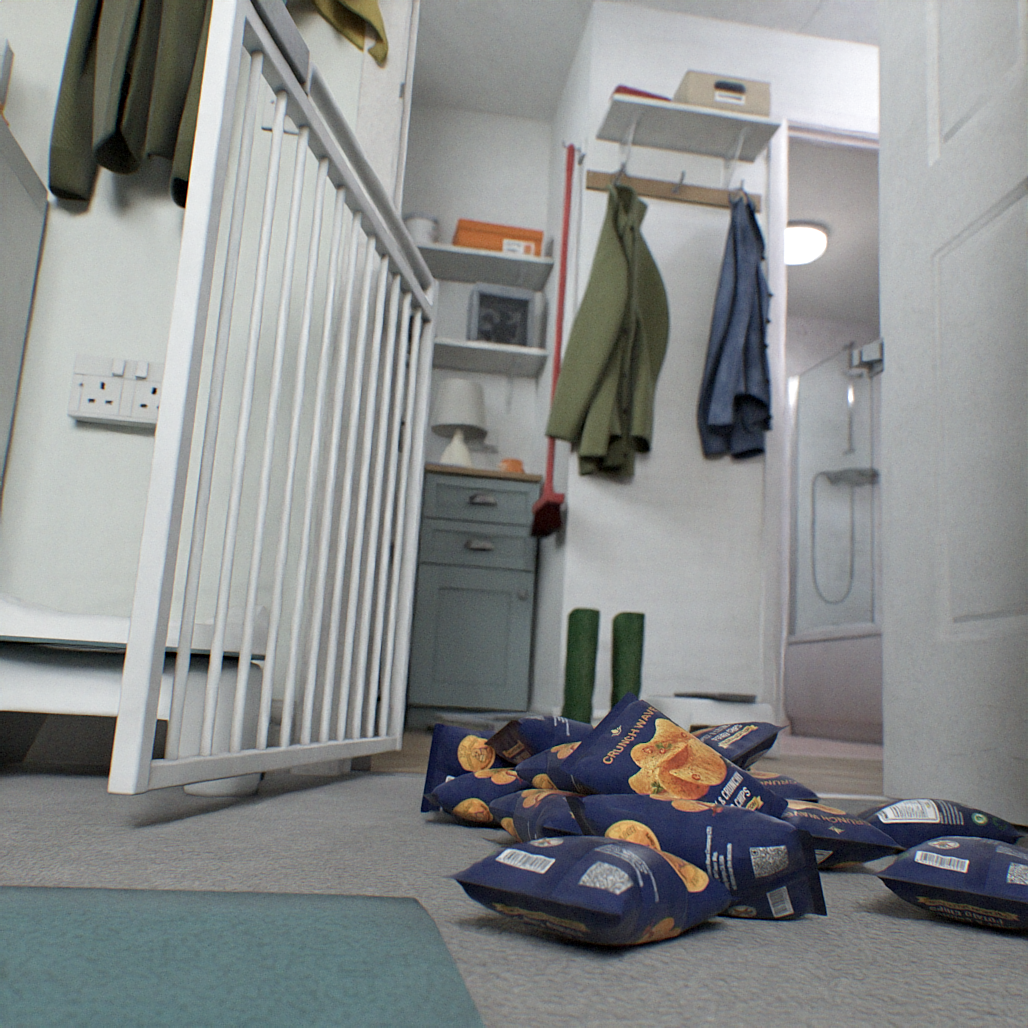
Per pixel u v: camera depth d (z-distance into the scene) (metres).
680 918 0.486
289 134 1.449
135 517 1.320
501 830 0.872
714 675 2.806
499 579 3.134
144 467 1.333
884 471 1.610
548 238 3.636
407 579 1.449
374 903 0.500
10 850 0.634
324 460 1.359
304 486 1.363
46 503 1.304
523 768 0.804
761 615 2.854
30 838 0.683
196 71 1.308
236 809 0.901
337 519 1.348
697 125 2.933
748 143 3.009
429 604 3.084
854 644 4.442
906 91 1.565
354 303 1.405
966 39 1.403
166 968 0.368
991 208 1.304
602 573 2.805
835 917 0.586
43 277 1.355
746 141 3.000
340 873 0.627
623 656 2.472
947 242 1.405
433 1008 0.341
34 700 0.957
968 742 1.251
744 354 2.838
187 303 0.781
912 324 1.483
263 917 0.456
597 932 0.439
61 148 1.316
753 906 0.552
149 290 1.376
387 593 2.822
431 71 3.544
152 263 1.383
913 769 1.376
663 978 0.432
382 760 1.620
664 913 0.470
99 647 1.026
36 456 1.313
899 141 1.574
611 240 2.830
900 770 1.410
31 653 0.978
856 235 4.555
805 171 4.044
